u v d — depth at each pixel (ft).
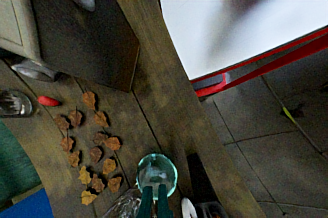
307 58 2.320
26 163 3.150
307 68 2.332
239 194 0.501
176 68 0.502
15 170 3.035
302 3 0.535
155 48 0.519
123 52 0.443
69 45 0.282
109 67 0.399
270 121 2.538
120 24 0.396
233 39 0.591
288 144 2.533
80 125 0.743
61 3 0.262
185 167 0.559
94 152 0.724
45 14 0.246
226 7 0.590
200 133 0.510
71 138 0.780
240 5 0.576
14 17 0.231
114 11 0.366
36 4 0.238
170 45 0.497
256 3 0.563
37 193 2.187
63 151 0.814
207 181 0.341
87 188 0.800
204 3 0.613
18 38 0.237
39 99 0.676
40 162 0.877
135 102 0.596
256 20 0.566
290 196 2.681
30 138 0.868
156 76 0.537
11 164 3.033
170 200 0.612
